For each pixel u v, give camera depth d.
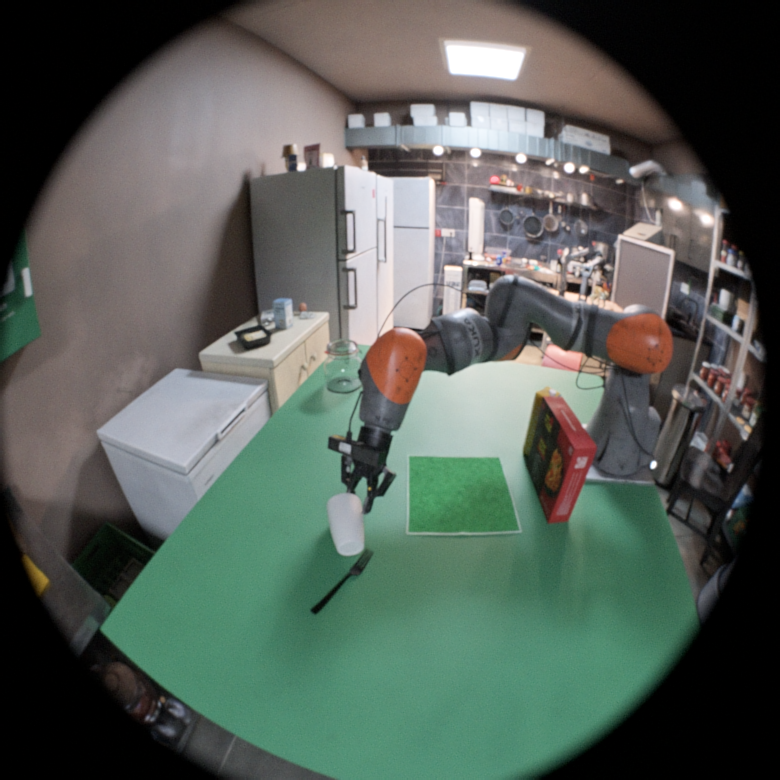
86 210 0.852
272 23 1.298
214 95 1.329
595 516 0.737
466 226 4.311
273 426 1.111
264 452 0.995
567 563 0.635
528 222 3.993
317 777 0.713
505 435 1.058
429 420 1.139
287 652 0.498
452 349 0.789
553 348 1.996
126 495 1.181
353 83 2.680
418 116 3.081
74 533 0.930
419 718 0.395
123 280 1.151
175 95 1.069
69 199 0.750
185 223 1.461
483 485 0.870
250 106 1.668
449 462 0.955
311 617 0.566
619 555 0.620
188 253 1.538
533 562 0.653
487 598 0.592
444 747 0.344
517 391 1.299
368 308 2.539
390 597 0.610
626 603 0.509
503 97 2.742
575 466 0.661
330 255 1.974
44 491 0.797
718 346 1.918
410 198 3.718
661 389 2.382
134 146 0.975
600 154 2.665
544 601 0.565
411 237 3.931
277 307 1.624
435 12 1.265
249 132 1.753
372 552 0.706
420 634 0.537
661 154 2.400
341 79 2.544
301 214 1.896
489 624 0.542
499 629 0.529
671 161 2.230
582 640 0.469
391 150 4.060
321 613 0.575
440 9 1.219
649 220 3.067
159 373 1.470
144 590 0.552
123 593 0.962
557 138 3.001
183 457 0.952
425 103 3.225
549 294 0.824
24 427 0.715
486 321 0.851
